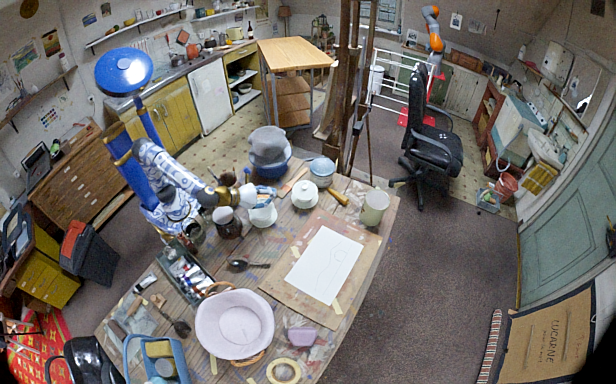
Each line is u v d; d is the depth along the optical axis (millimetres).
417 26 2703
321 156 2167
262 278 676
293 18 3823
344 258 713
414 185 1877
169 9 1845
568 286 384
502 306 869
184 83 1951
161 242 1498
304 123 2544
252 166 1079
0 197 613
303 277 668
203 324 471
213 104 2416
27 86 773
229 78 2823
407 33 2655
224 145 2381
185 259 678
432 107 1632
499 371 463
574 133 720
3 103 561
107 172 1457
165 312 546
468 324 877
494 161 1726
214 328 498
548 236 836
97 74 578
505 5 1291
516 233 1296
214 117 2508
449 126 2587
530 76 1522
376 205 855
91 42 1149
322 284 646
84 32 1125
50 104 1066
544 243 856
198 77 2073
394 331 989
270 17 3413
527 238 1123
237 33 2515
